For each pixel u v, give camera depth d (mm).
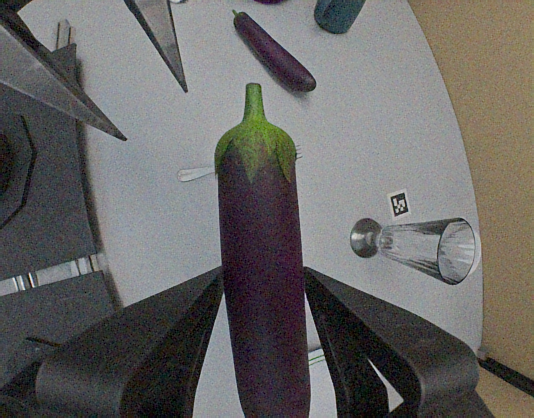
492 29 255
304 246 329
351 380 58
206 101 298
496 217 376
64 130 221
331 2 276
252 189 62
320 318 79
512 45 235
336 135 341
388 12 378
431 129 391
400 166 369
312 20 336
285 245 70
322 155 336
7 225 200
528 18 190
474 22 279
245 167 60
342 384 57
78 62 249
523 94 253
